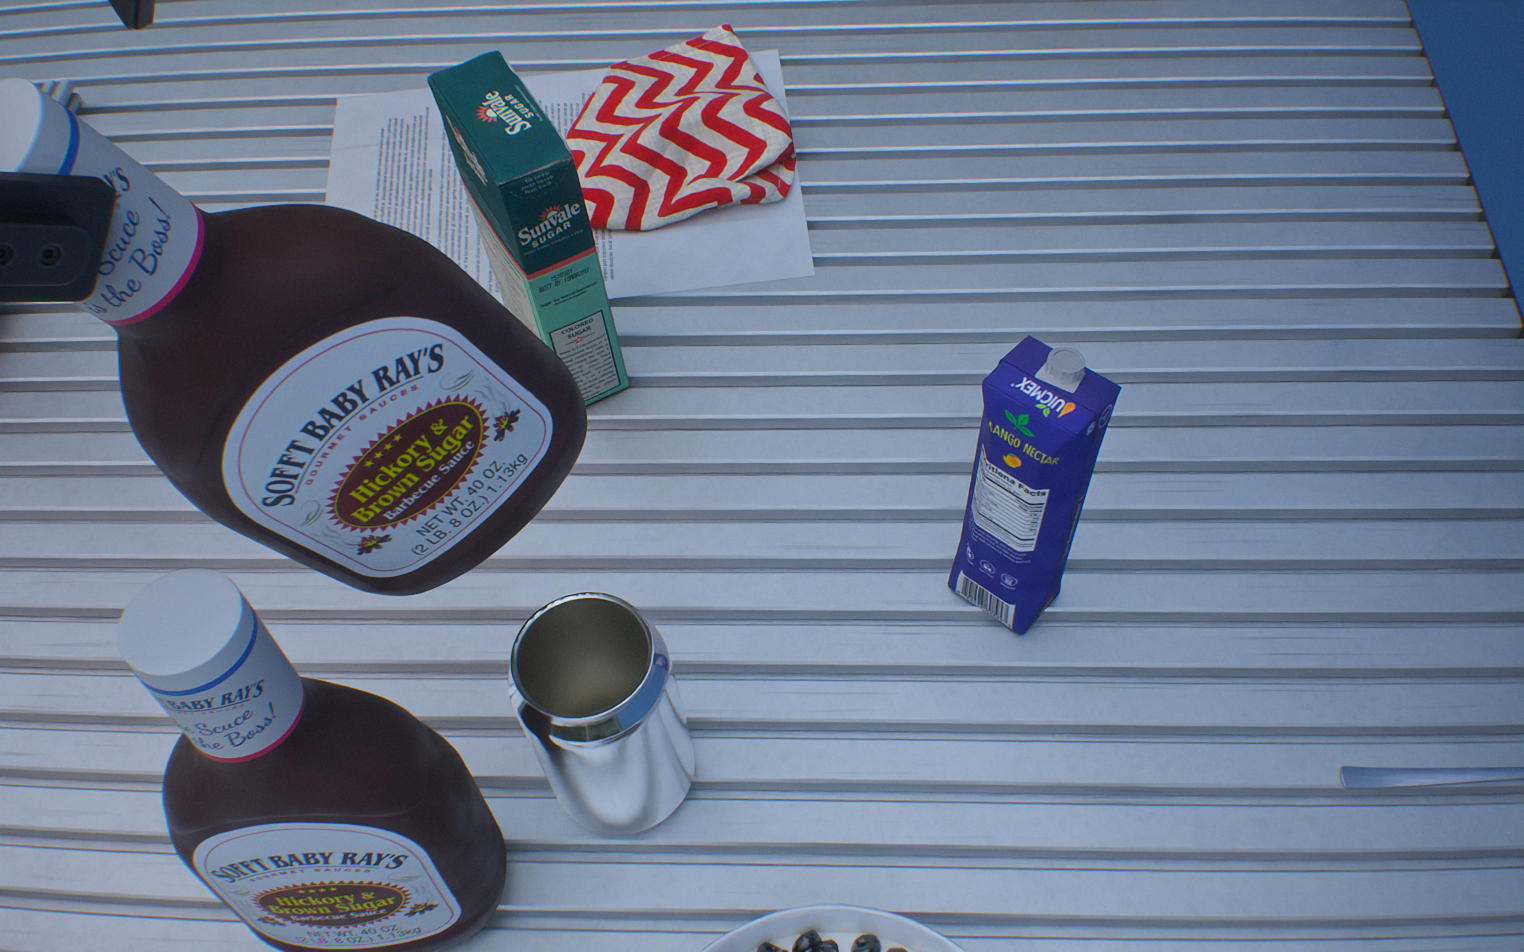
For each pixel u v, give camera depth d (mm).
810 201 867
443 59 964
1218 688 665
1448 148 872
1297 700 659
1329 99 894
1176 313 799
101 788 678
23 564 752
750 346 802
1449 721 648
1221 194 851
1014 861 634
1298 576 697
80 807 660
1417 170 854
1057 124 894
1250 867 627
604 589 714
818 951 552
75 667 715
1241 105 895
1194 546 710
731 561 725
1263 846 620
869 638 690
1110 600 695
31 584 734
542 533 736
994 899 613
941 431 760
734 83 926
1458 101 867
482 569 739
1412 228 827
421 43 984
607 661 633
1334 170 857
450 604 714
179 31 1000
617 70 939
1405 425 760
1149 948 597
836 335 807
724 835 636
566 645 610
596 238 858
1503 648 668
